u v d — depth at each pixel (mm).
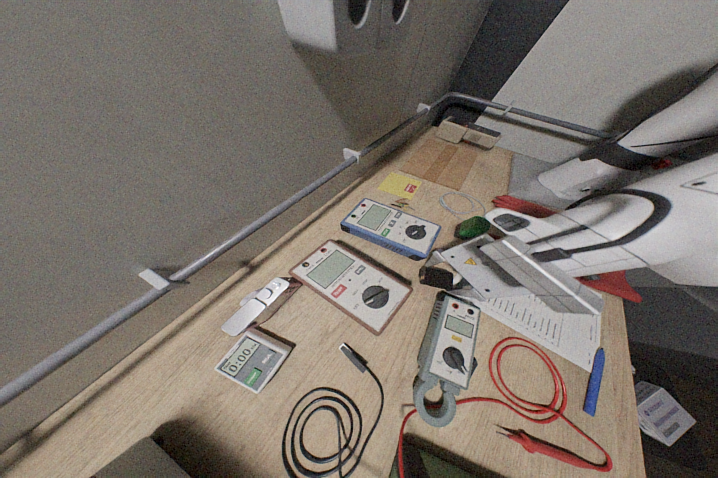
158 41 88
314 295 265
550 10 348
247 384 188
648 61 347
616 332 273
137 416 184
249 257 281
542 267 117
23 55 67
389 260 309
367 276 236
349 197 385
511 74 450
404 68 276
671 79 353
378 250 318
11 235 91
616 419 215
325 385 210
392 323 253
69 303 131
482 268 208
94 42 76
